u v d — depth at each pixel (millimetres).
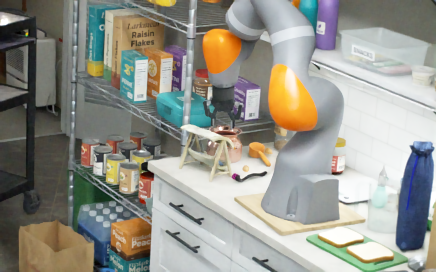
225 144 3820
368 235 3472
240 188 3792
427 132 3688
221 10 4615
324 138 3500
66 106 6898
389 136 3847
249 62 4499
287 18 3468
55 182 6170
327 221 3524
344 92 4016
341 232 3426
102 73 4744
